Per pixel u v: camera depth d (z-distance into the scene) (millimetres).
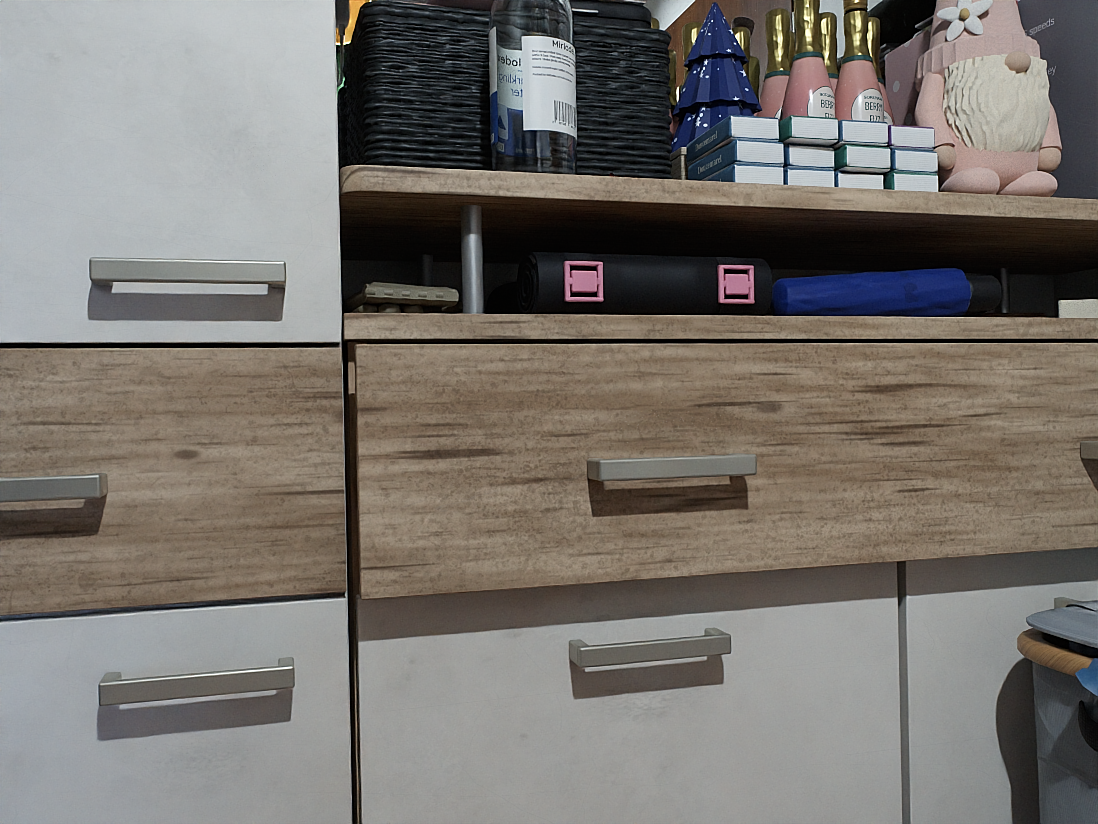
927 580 953
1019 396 935
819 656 920
